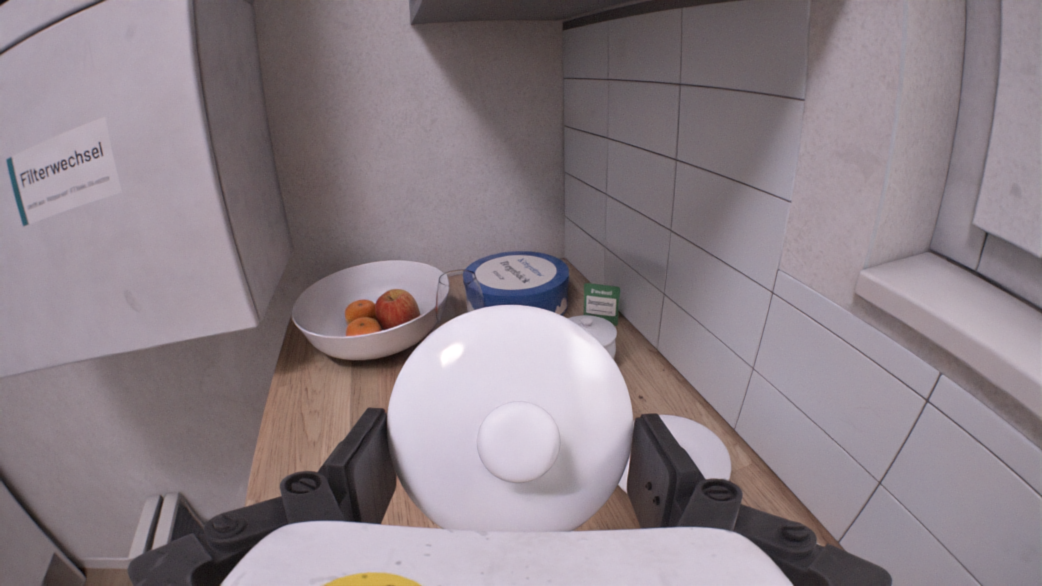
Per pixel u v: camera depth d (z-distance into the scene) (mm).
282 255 730
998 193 252
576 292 881
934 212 333
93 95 342
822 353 378
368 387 634
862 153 301
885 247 321
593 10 644
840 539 361
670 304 638
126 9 316
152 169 414
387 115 776
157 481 934
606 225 795
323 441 533
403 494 464
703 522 87
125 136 383
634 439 141
